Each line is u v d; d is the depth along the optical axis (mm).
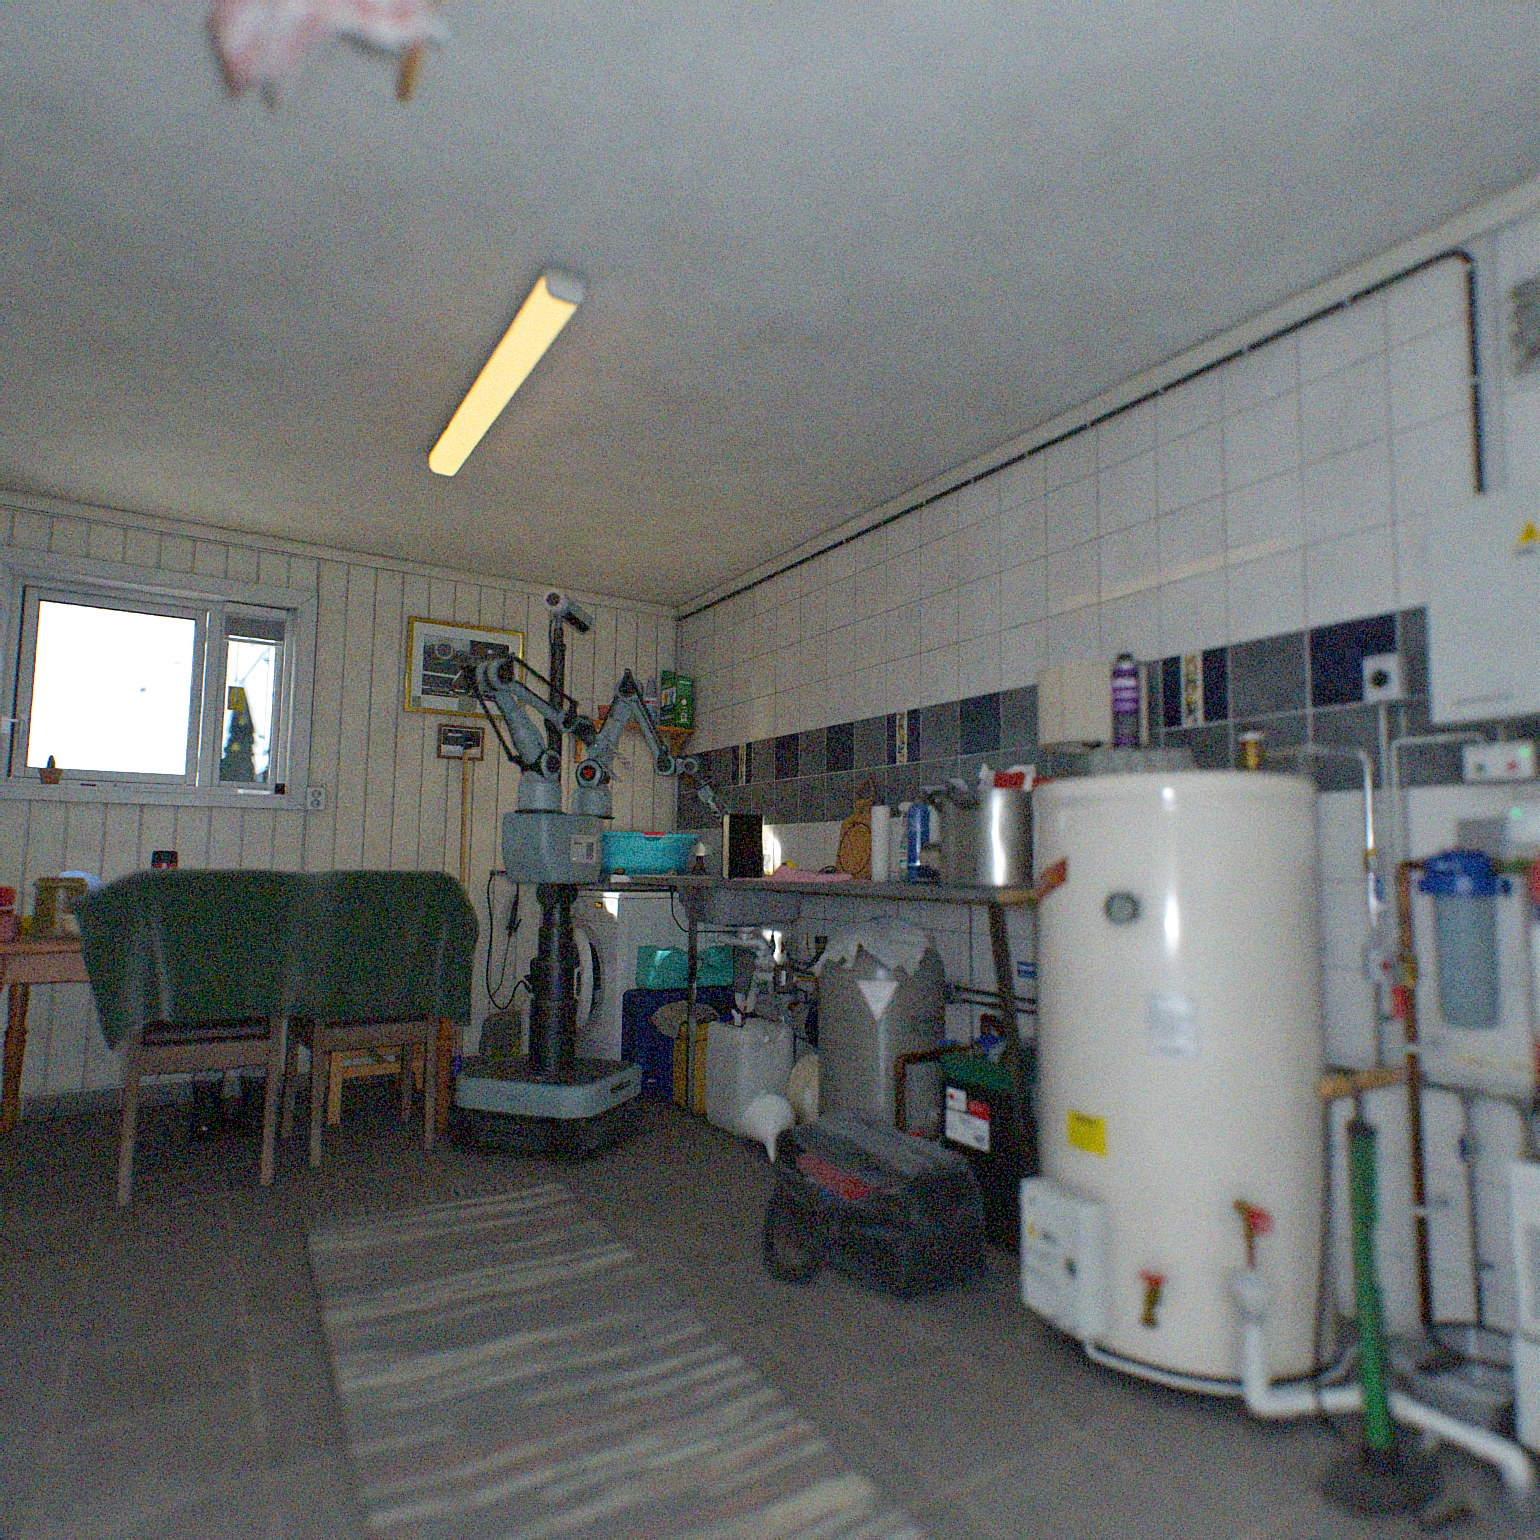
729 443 3164
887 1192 2215
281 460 3351
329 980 3015
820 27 1602
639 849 4623
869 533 3797
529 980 4188
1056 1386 1811
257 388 2844
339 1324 2000
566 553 4304
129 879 2720
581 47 1647
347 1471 1539
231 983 2817
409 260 2230
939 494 3429
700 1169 3064
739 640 4643
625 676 3614
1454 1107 1979
